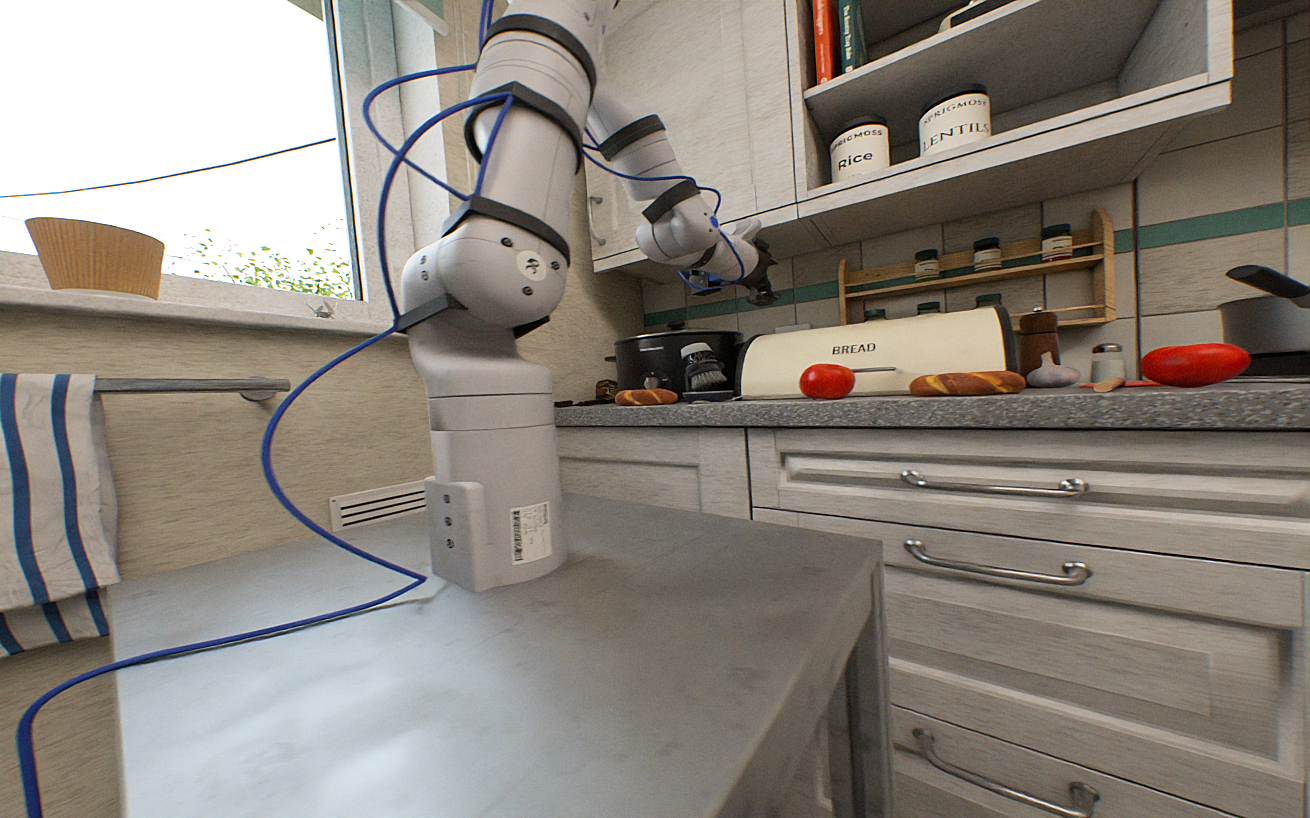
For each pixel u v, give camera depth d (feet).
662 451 2.176
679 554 1.109
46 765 1.428
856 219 2.830
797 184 2.516
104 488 1.445
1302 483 1.097
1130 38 2.151
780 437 1.829
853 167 2.516
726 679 0.618
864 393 2.098
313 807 0.447
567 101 1.072
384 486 2.323
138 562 1.606
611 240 3.315
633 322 4.288
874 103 2.560
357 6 2.745
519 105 1.000
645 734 0.524
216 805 0.455
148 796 0.469
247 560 1.208
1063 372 2.138
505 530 0.966
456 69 1.140
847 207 2.418
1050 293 2.680
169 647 0.770
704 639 0.721
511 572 0.971
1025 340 2.410
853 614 0.909
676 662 0.663
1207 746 1.222
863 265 3.252
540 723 0.550
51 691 0.673
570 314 3.553
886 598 1.649
